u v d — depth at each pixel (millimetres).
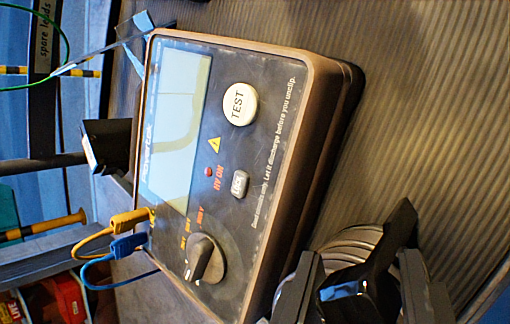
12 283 1697
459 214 156
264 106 154
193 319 1882
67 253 2190
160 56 208
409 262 87
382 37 171
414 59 162
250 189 168
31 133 331
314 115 144
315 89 135
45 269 1897
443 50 151
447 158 158
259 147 160
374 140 183
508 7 126
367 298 75
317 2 194
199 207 201
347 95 169
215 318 206
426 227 169
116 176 411
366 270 84
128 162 310
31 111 321
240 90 157
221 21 252
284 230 173
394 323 76
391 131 176
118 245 232
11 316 1821
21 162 331
